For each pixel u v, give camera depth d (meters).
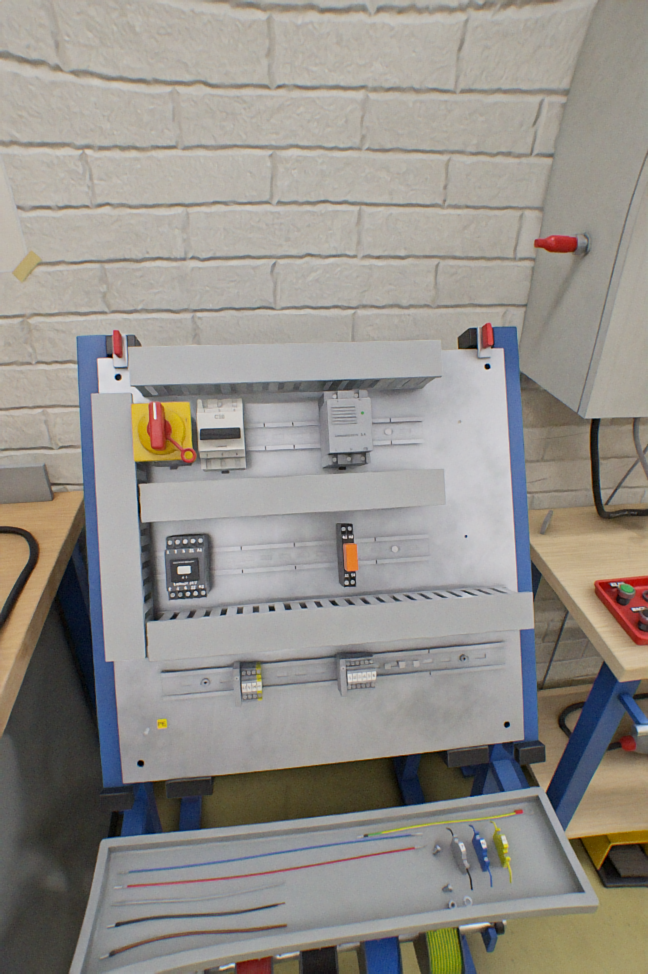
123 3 0.671
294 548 0.730
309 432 0.734
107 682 0.714
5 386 0.887
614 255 0.683
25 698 0.850
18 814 0.793
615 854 1.259
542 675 1.455
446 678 0.753
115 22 0.676
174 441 0.606
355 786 1.448
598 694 0.882
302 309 0.884
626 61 0.665
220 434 0.635
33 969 0.864
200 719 0.715
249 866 0.724
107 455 0.627
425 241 0.853
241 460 0.673
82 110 0.711
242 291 0.859
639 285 0.683
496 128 0.780
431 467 0.753
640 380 0.755
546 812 0.770
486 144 0.790
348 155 0.778
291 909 0.680
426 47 0.722
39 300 0.826
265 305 0.874
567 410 1.043
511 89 0.758
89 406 0.715
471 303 0.913
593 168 0.711
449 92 0.750
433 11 0.707
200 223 0.801
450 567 0.755
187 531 0.715
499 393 0.765
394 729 0.744
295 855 0.737
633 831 1.226
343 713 0.736
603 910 1.211
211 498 0.640
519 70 0.749
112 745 0.714
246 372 0.646
